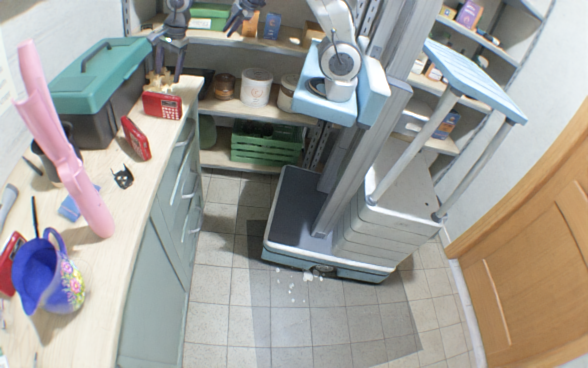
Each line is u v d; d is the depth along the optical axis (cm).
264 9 120.5
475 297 134.4
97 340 27.6
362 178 90.0
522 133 108.3
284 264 128.1
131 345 40.3
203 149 158.9
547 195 95.5
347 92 61.5
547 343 72.3
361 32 96.9
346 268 121.6
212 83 140.6
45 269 27.9
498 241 126.0
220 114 125.9
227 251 130.5
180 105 62.0
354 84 60.6
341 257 117.5
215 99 130.0
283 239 118.2
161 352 60.4
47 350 22.4
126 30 85.8
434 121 62.9
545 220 95.5
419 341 115.8
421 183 105.9
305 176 148.6
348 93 62.0
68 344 25.0
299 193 139.1
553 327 72.8
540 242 96.5
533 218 103.1
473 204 143.7
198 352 93.6
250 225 144.4
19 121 40.7
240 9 74.2
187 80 79.4
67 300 24.7
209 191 153.2
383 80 61.4
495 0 105.9
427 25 54.4
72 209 38.6
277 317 113.3
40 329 24.0
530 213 105.7
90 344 26.7
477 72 72.2
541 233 96.9
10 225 32.1
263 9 120.4
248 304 114.5
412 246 103.2
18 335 20.8
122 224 42.0
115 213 43.0
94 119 44.9
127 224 42.4
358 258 116.2
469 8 93.1
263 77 124.0
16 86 36.5
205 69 138.2
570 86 73.6
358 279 130.3
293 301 120.5
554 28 75.3
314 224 120.4
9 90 34.0
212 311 107.9
